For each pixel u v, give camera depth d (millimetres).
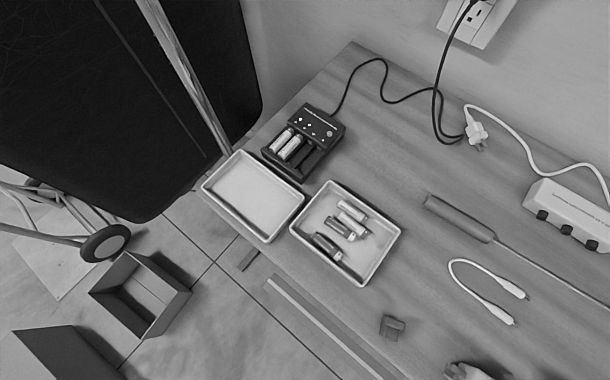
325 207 423
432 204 406
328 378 1091
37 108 434
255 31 774
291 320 1173
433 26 451
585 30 338
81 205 1388
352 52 557
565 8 335
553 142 466
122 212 730
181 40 563
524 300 372
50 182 534
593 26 331
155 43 523
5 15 350
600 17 322
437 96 510
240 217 418
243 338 1148
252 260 1267
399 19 480
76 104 476
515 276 385
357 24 542
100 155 569
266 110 1123
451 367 330
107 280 1134
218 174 441
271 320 1174
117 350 1135
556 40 363
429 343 353
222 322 1173
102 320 1180
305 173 429
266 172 445
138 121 593
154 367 1111
